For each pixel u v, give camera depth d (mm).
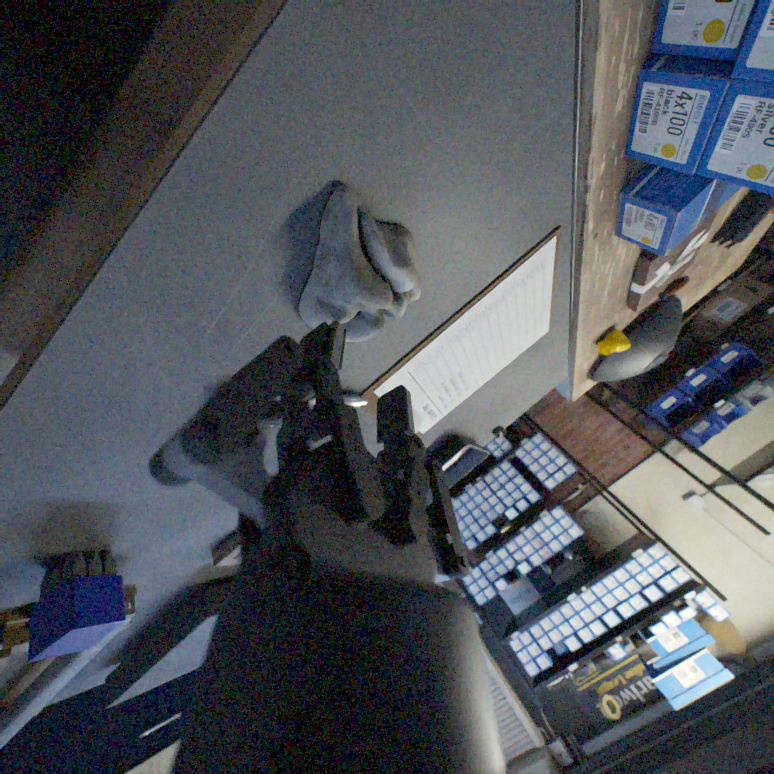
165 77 479
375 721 54
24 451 225
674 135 298
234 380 92
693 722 2188
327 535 89
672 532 2580
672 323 812
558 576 2856
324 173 201
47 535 290
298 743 52
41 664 426
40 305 590
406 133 209
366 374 370
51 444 232
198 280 206
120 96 470
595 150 323
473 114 223
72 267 576
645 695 2400
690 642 1855
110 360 212
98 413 234
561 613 2155
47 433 225
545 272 408
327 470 102
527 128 253
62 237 542
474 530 2555
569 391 1050
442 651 66
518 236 339
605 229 437
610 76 271
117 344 208
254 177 183
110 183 527
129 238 173
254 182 185
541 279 415
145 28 588
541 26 206
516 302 423
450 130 223
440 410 541
